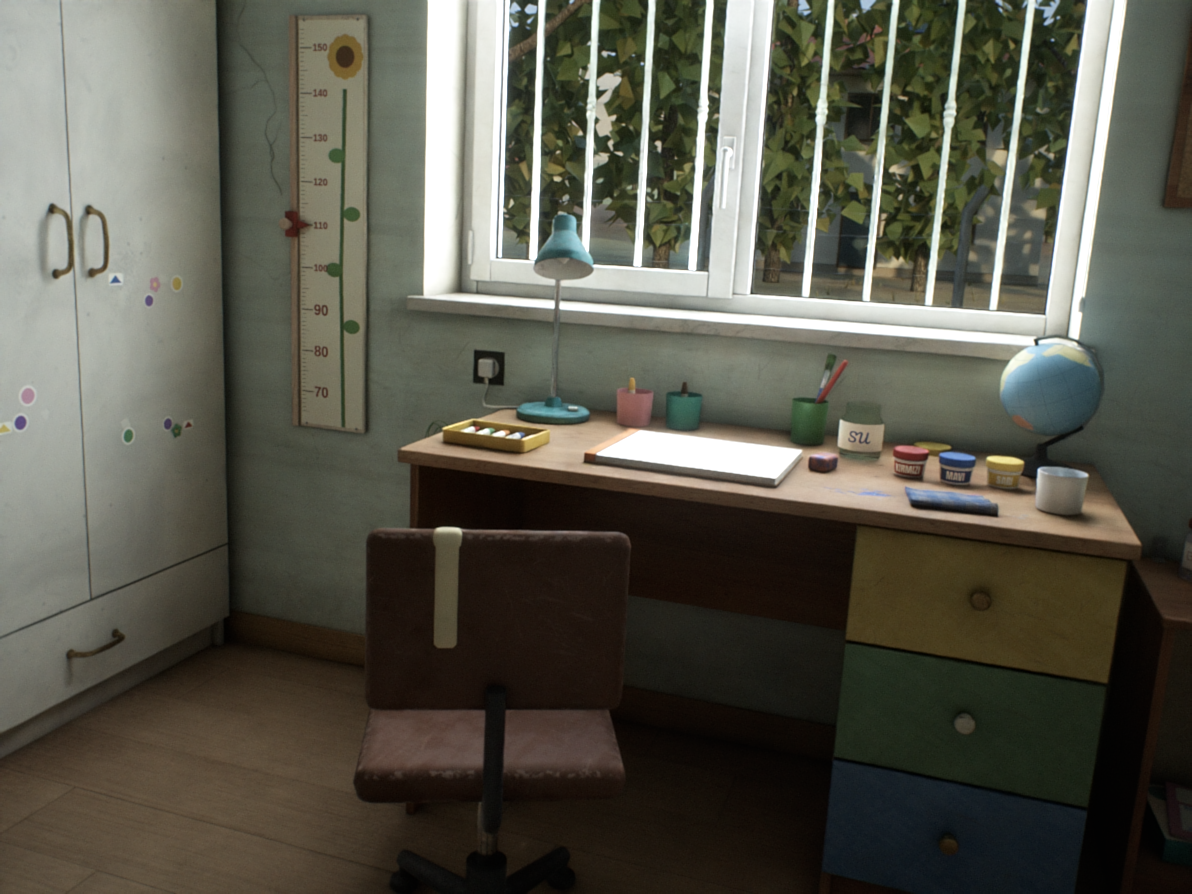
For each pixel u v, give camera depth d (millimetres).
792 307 2356
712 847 1971
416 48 2335
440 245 2485
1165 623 1701
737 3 2259
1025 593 1578
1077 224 2142
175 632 2551
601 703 1350
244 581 2749
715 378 2247
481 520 2178
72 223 2119
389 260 2448
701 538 2255
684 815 2073
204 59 2426
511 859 1902
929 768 1672
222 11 2475
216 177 2509
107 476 2284
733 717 2364
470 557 1290
